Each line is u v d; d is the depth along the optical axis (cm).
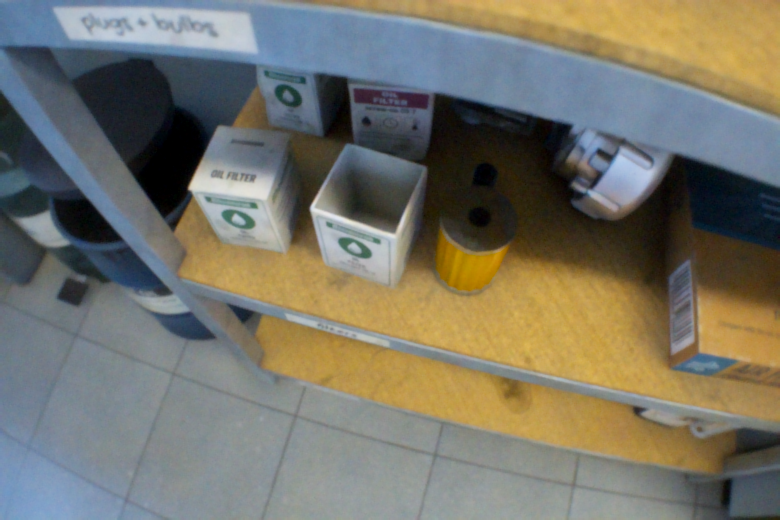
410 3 16.5
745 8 17.0
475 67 18.1
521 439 83.9
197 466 92.6
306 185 58.7
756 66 15.0
